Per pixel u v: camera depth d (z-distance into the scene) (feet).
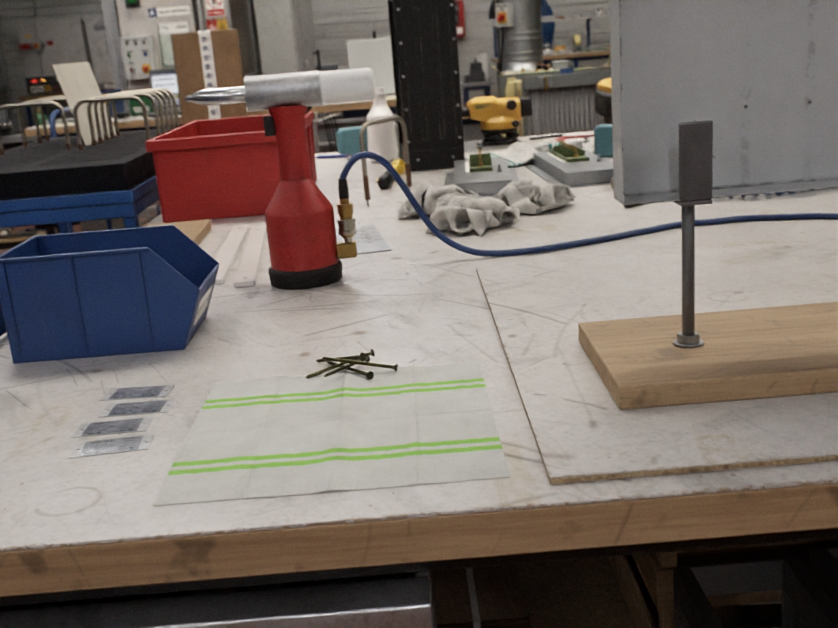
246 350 3.743
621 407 2.828
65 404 3.316
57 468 2.799
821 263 4.232
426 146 8.165
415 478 2.540
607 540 2.394
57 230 17.211
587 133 9.904
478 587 5.572
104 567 2.382
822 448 2.488
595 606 5.855
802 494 2.373
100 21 37.057
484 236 5.432
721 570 4.362
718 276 4.160
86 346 3.800
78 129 7.877
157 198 7.348
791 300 3.742
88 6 37.234
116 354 3.814
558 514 2.372
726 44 2.943
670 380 2.828
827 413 2.696
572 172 6.789
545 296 4.072
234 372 3.501
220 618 2.509
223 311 4.325
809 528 2.397
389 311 4.113
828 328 3.164
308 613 2.501
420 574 2.633
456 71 8.019
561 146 7.765
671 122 3.001
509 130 9.494
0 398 3.429
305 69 29.134
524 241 5.226
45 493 2.643
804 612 4.163
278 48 27.114
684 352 3.051
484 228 5.480
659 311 3.740
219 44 14.103
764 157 3.036
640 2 2.905
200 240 5.903
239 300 4.491
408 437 2.802
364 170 6.600
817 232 4.889
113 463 2.802
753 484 2.373
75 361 3.781
